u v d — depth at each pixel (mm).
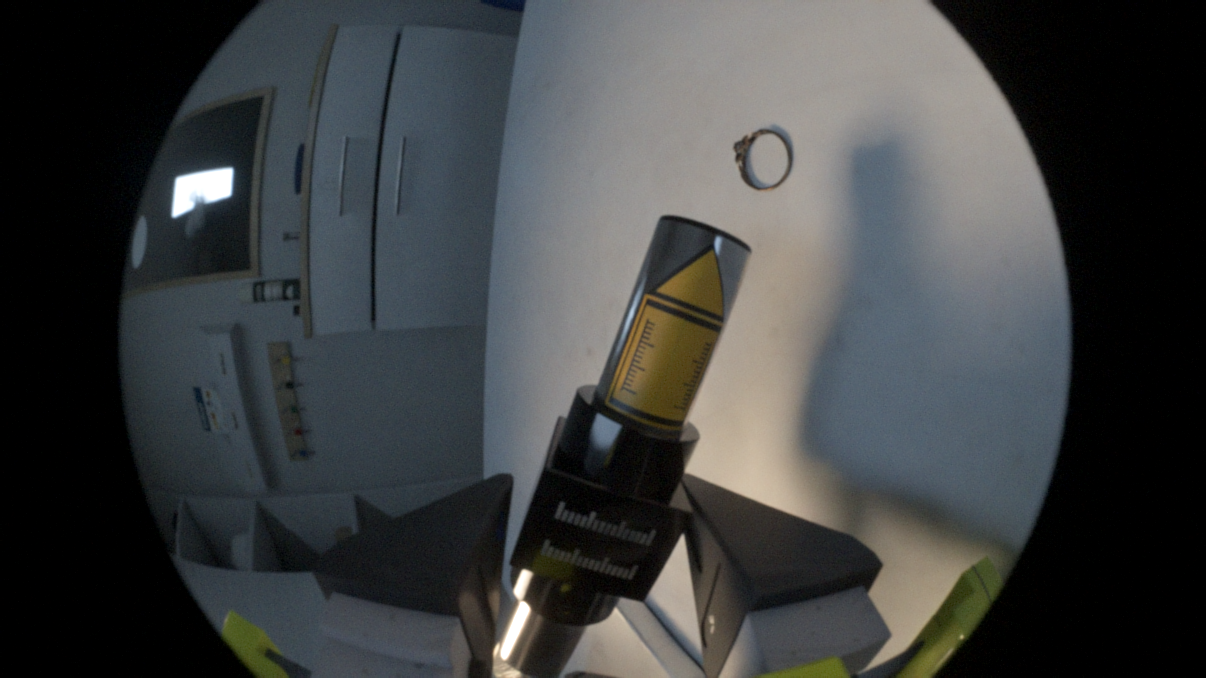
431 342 1206
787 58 103
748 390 132
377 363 1145
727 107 128
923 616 70
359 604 53
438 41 704
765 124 116
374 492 1236
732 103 126
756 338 128
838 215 99
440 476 1375
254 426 990
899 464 86
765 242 122
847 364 101
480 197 885
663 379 87
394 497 1278
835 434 104
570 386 240
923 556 76
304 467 1119
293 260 929
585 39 203
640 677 164
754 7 108
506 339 330
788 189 112
